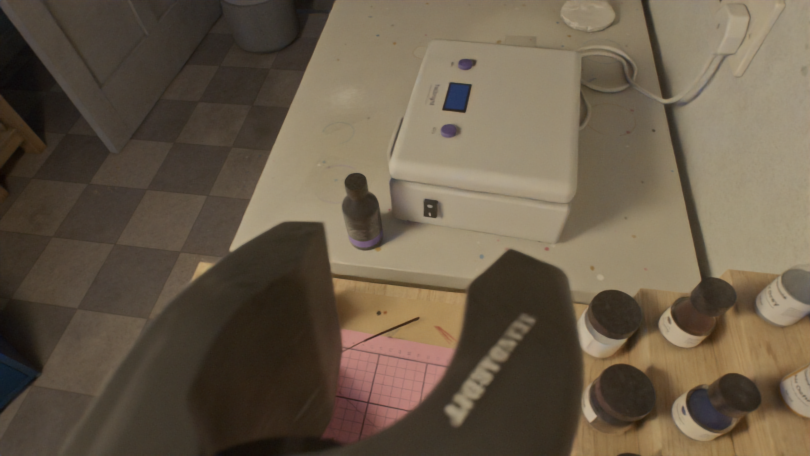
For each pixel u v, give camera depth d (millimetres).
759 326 366
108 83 1865
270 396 126
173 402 86
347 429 468
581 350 99
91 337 1514
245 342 110
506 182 507
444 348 508
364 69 790
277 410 131
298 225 142
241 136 1995
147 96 2081
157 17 2091
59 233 1760
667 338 402
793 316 347
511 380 88
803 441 320
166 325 101
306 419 148
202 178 1873
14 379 1368
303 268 125
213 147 1968
